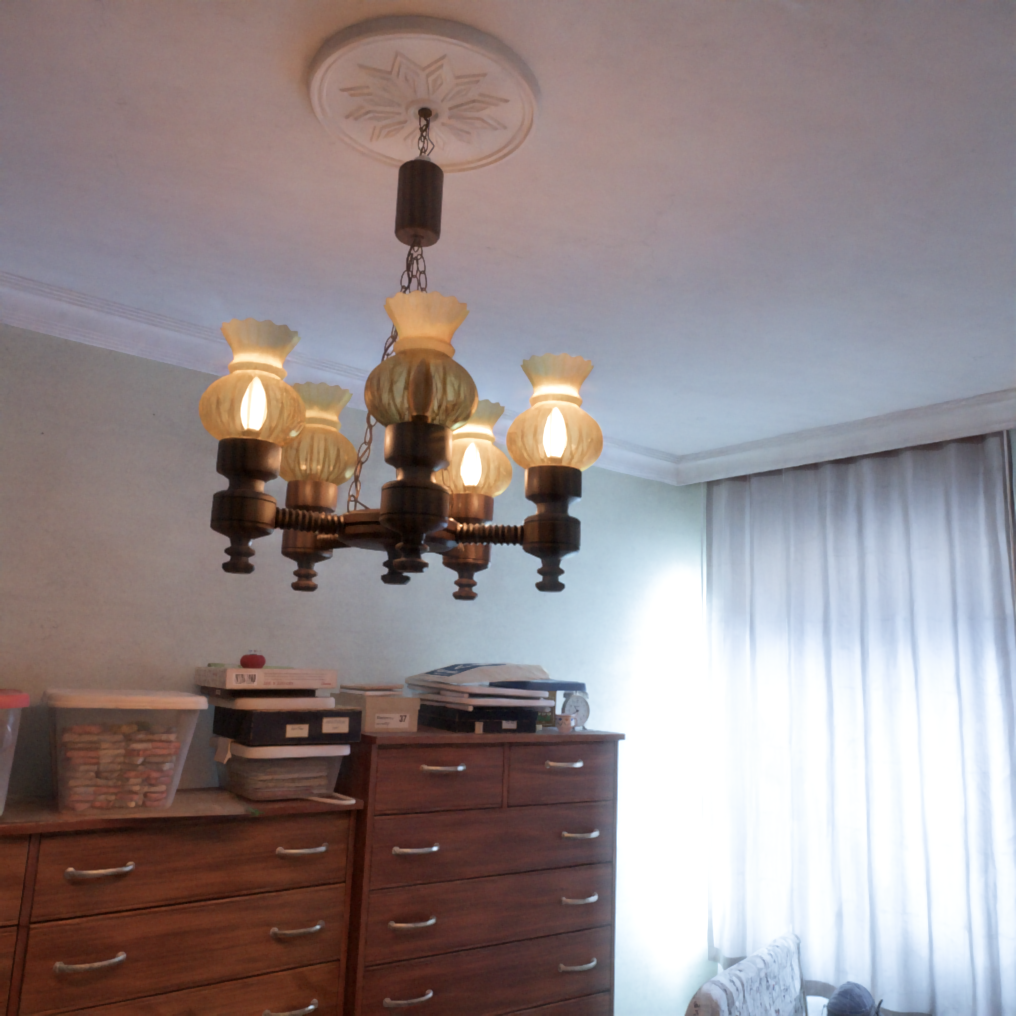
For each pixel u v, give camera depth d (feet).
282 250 6.855
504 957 8.518
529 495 4.384
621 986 11.342
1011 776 9.289
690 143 5.256
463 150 5.331
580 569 11.762
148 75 4.842
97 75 4.860
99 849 6.604
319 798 7.698
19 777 7.395
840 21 4.234
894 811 10.093
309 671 7.704
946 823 9.667
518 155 5.453
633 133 5.182
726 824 11.660
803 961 10.637
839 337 8.128
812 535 11.550
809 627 11.362
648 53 4.508
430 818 8.257
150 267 7.256
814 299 7.339
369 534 4.223
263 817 7.420
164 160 5.671
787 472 11.835
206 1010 6.948
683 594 13.022
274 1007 7.287
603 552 12.074
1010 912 9.153
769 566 11.922
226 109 5.115
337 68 4.639
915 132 5.062
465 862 8.408
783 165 5.442
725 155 5.362
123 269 7.315
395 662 9.808
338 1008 7.633
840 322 7.787
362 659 9.553
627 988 11.403
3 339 7.713
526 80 4.644
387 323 8.244
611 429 11.534
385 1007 7.769
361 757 8.156
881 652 10.450
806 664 11.295
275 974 7.327
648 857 11.923
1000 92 4.692
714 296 7.361
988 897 9.162
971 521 9.943
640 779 12.003
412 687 9.649
